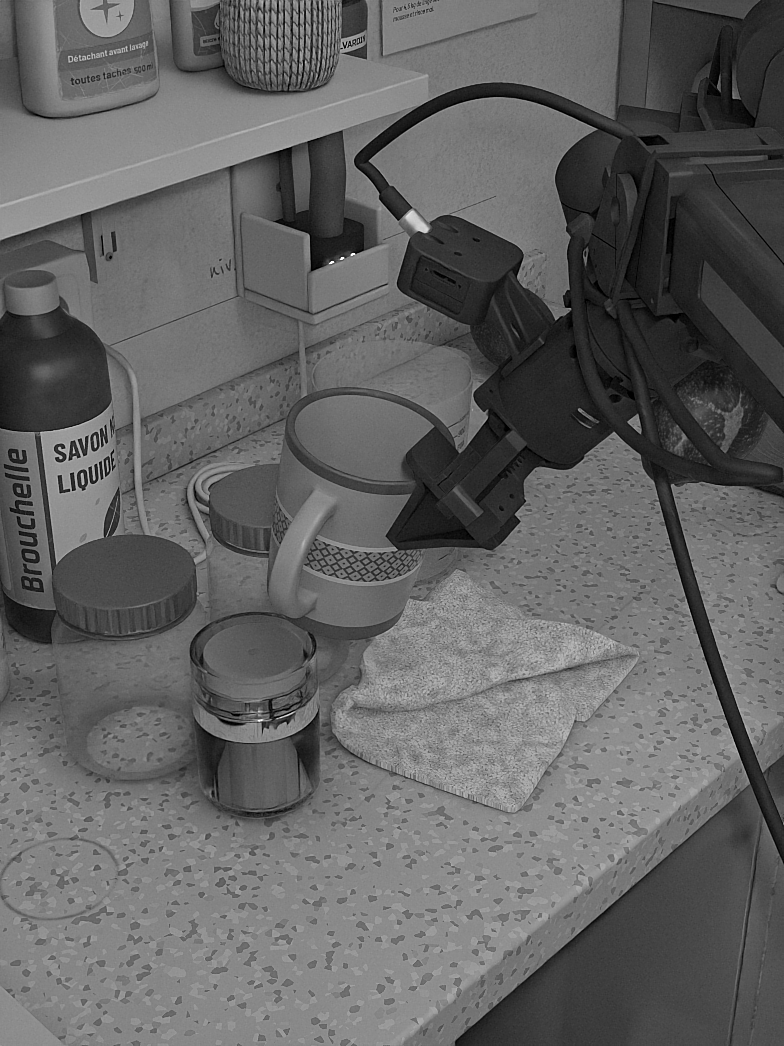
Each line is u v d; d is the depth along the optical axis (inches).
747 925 50.10
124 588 38.60
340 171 51.16
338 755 41.20
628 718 42.47
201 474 52.53
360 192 56.97
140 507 46.51
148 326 51.83
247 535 41.21
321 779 40.40
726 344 23.88
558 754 41.21
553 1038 58.88
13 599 45.03
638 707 42.87
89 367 42.04
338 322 58.44
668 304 26.22
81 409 42.21
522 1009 59.51
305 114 39.71
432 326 61.33
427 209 59.93
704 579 48.16
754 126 33.97
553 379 30.13
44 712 42.75
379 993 34.42
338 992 34.45
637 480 53.26
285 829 38.83
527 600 47.23
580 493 52.54
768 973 50.94
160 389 53.15
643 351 25.81
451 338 62.44
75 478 42.93
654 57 67.24
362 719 42.04
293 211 53.37
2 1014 33.02
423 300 30.79
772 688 43.57
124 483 52.40
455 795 39.87
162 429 52.83
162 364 52.84
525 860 37.90
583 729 42.08
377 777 40.46
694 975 52.46
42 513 43.15
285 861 37.89
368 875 37.48
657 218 25.79
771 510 51.59
